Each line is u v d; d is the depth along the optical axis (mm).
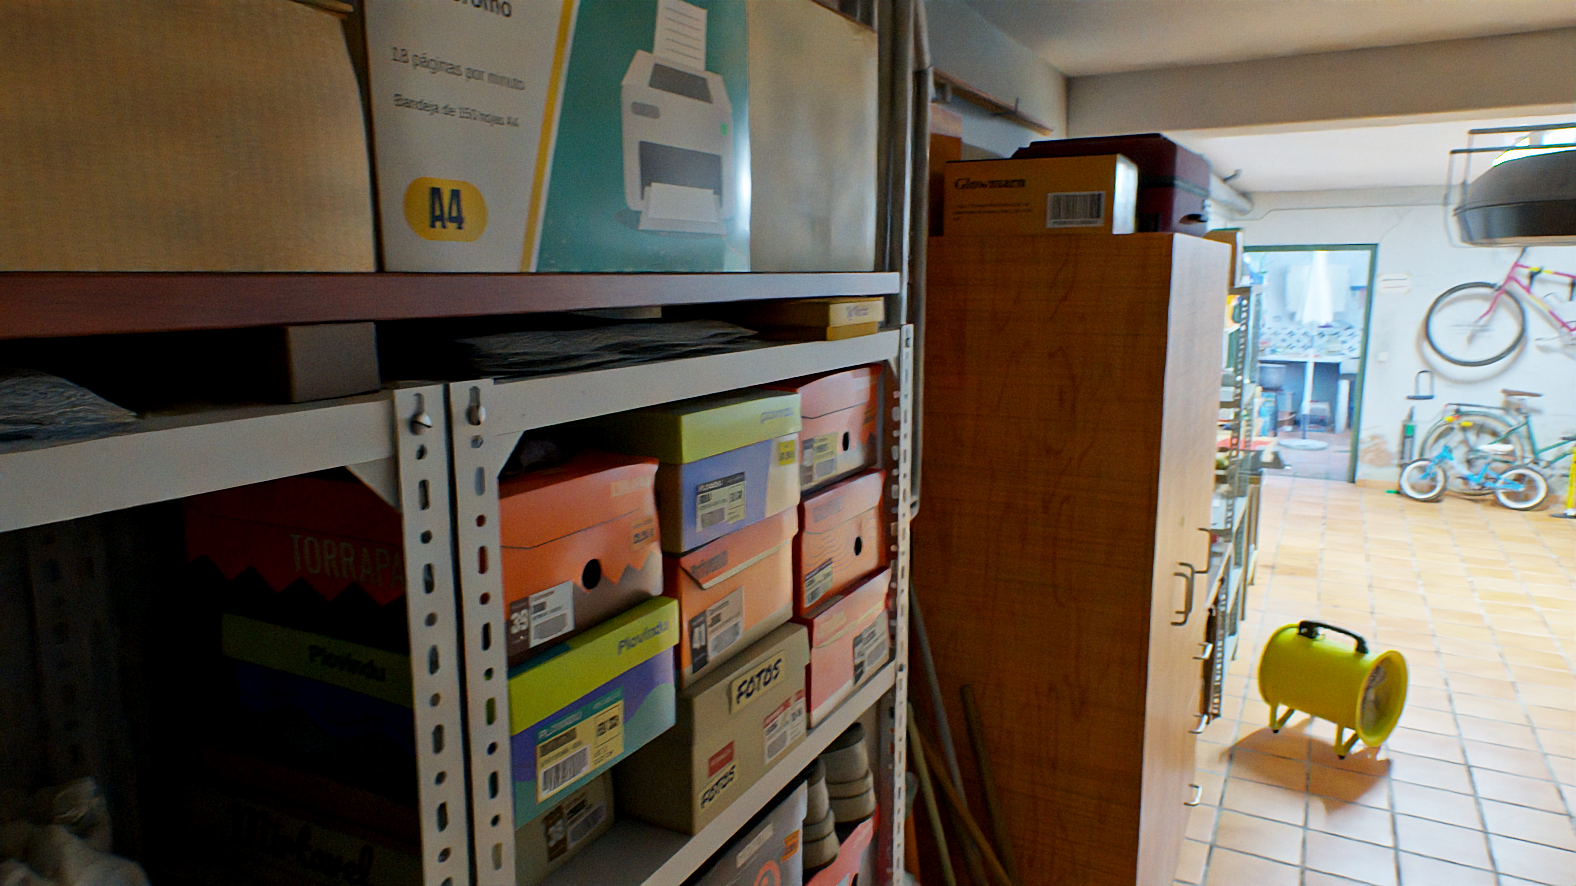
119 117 465
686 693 876
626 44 786
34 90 436
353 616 743
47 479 420
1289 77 3192
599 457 822
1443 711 4354
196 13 492
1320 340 11986
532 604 705
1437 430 8325
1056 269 2192
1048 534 2287
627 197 799
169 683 890
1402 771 3833
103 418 441
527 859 808
